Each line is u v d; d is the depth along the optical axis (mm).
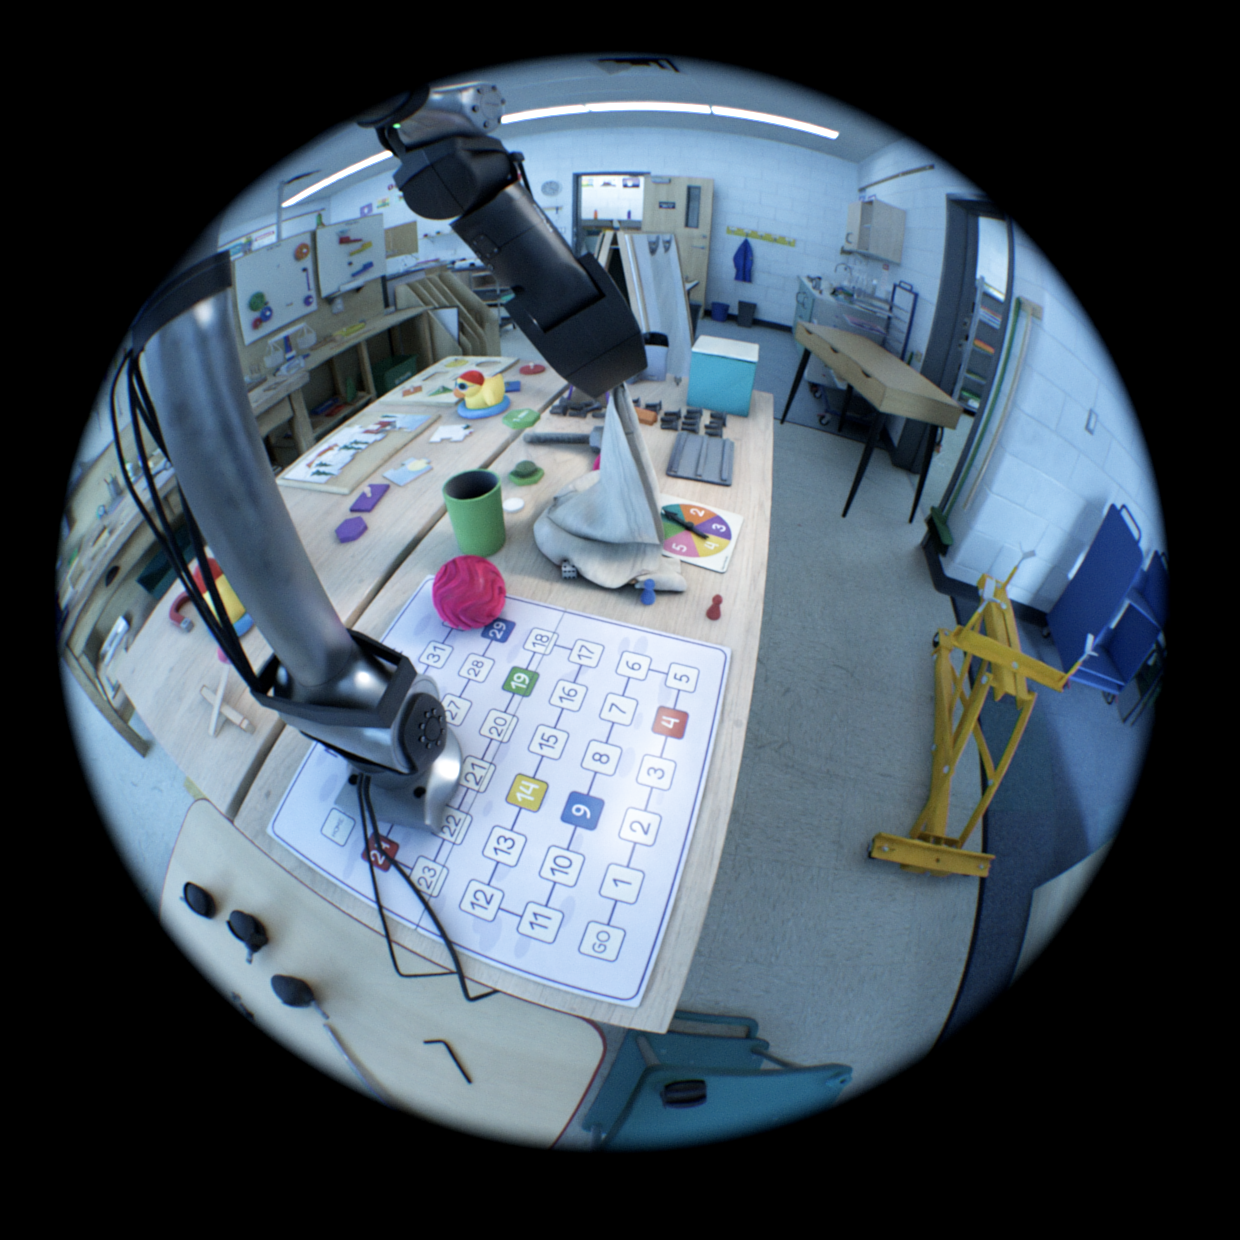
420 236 4980
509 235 252
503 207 231
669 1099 301
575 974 247
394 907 268
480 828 323
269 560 166
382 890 277
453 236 4954
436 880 289
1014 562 1532
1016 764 1188
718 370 770
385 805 302
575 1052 356
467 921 270
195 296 74
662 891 294
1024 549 1465
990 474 1381
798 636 1622
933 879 966
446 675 419
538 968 249
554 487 634
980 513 1473
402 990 392
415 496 621
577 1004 231
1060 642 1424
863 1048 596
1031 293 777
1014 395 1133
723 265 4595
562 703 405
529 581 509
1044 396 988
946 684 1362
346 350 2458
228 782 314
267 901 434
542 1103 281
